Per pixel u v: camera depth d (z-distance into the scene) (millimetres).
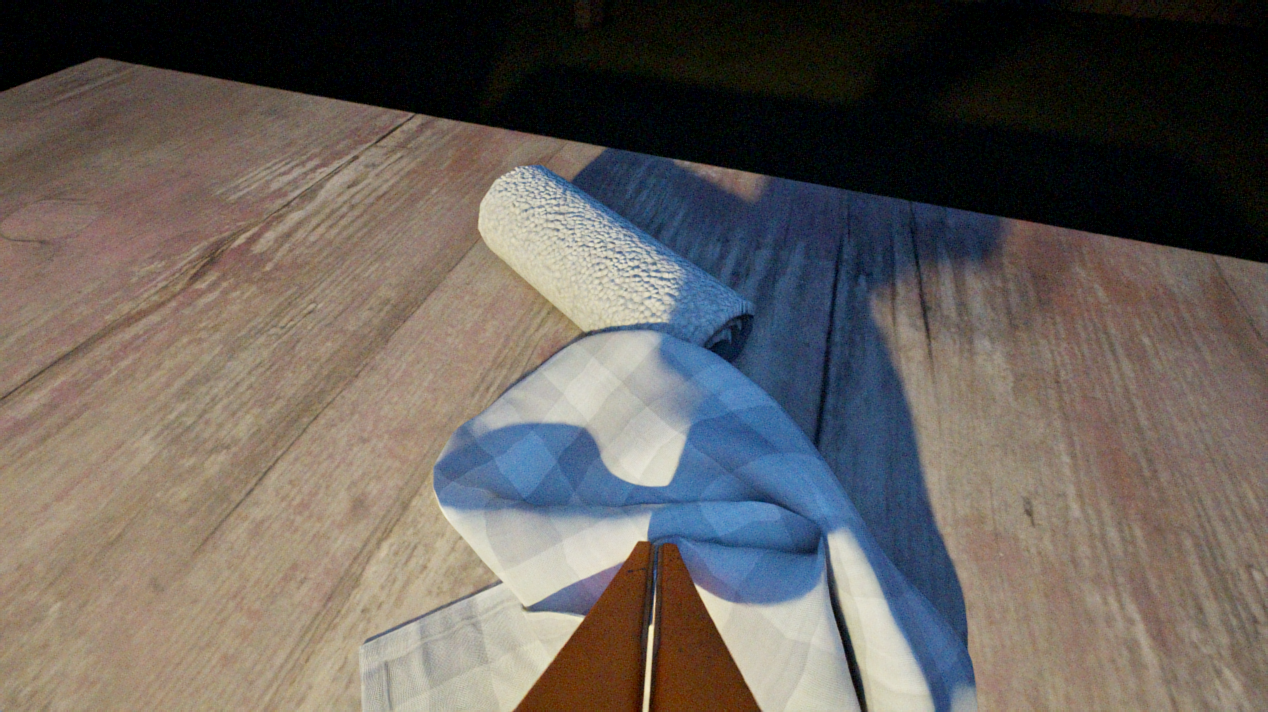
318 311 251
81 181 331
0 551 173
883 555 140
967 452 199
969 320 247
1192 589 166
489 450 178
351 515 182
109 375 224
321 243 287
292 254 281
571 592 124
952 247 285
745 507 129
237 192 322
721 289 188
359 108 403
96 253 281
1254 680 149
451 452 171
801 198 318
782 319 248
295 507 184
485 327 244
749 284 265
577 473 160
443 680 148
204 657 153
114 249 284
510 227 225
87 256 279
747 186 327
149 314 249
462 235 292
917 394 218
